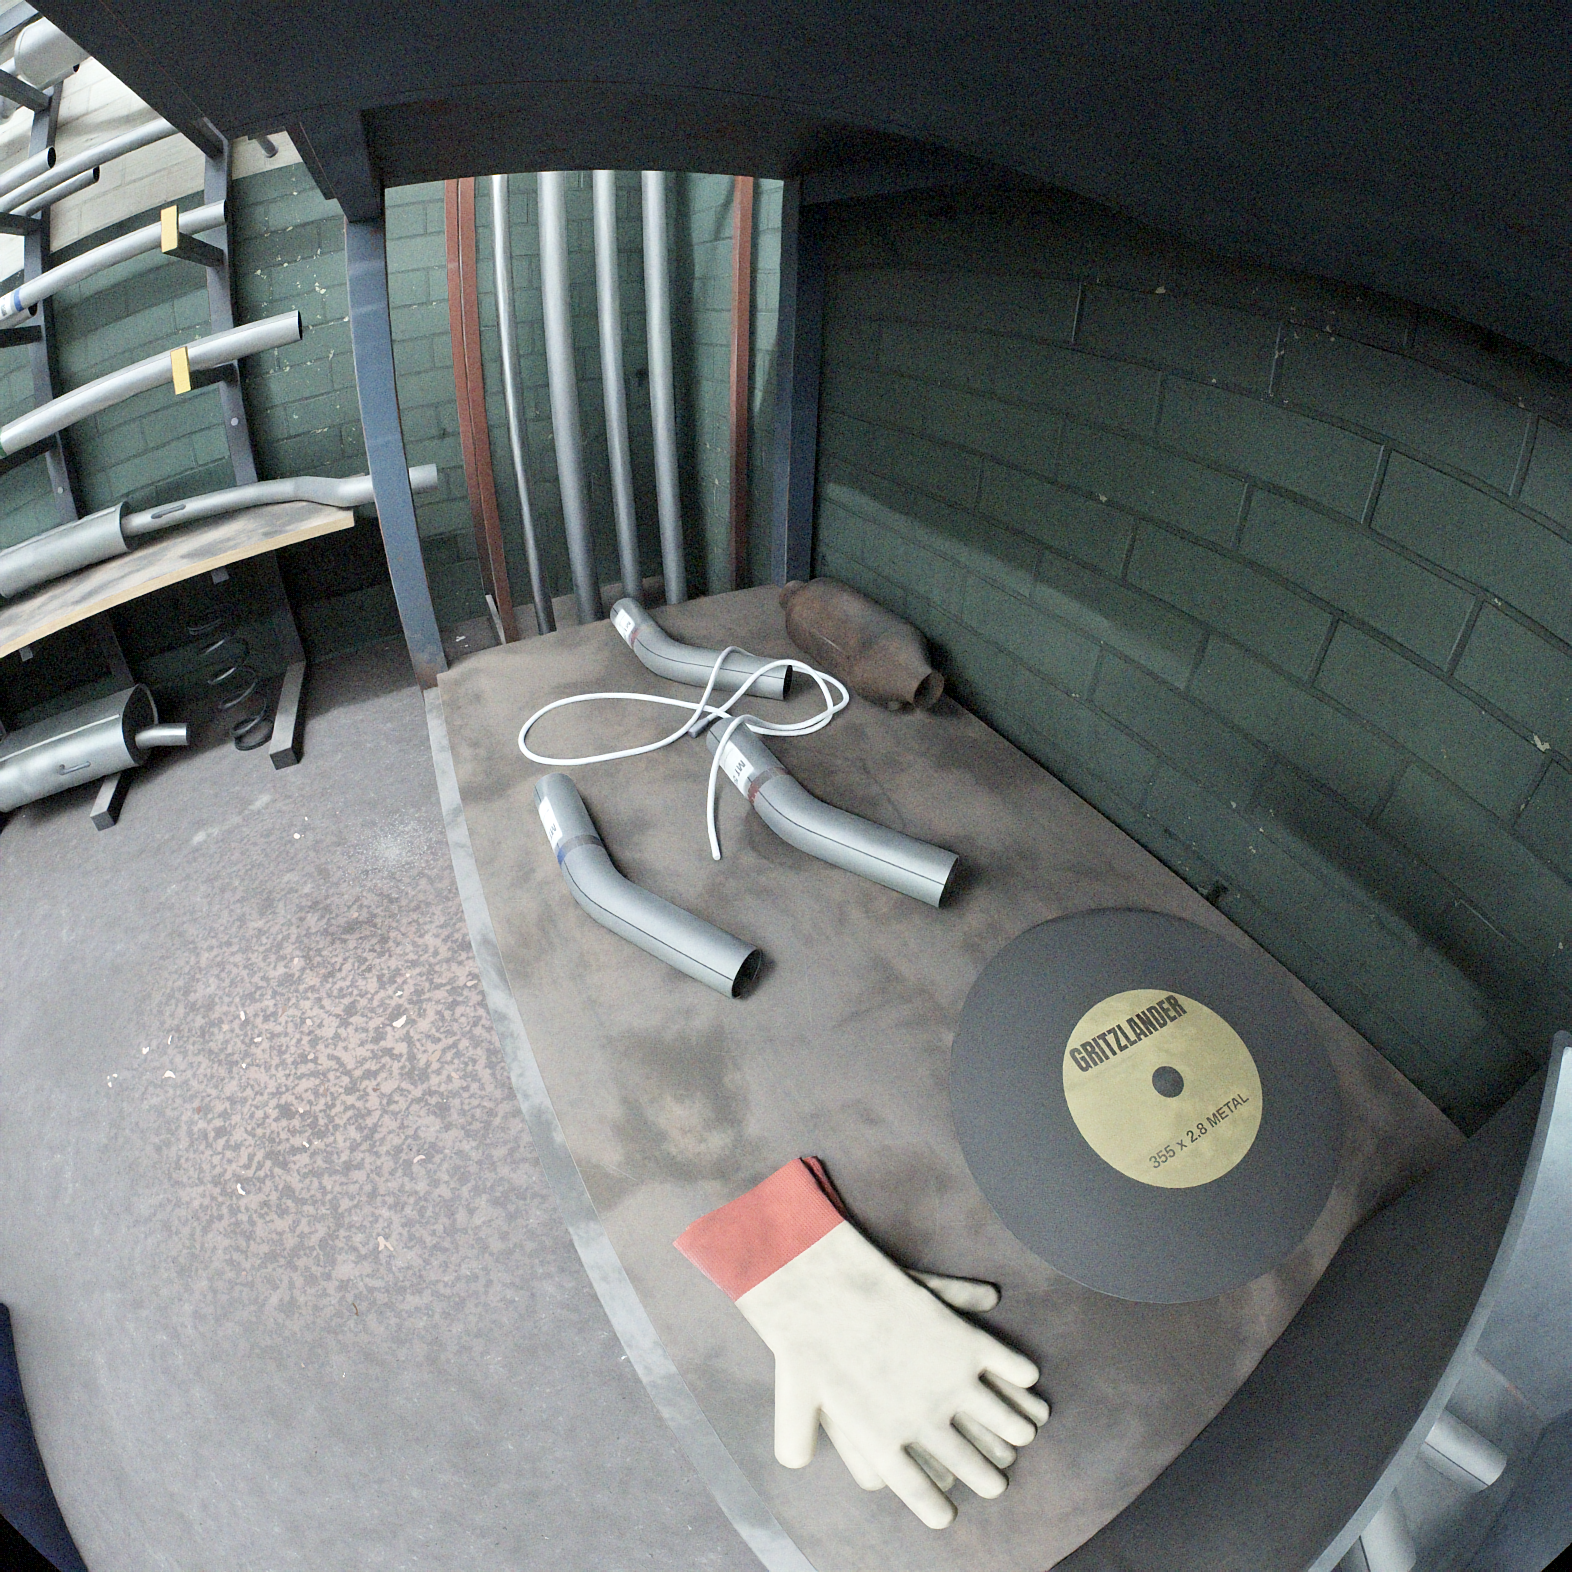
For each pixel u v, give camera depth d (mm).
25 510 716
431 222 982
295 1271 395
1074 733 757
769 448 1184
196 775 980
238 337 697
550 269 1021
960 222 645
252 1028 611
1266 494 472
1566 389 207
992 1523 185
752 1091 442
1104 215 493
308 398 1042
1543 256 81
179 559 792
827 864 631
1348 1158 350
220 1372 266
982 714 894
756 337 1108
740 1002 504
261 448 1033
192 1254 359
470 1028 675
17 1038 449
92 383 568
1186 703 610
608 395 1217
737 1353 287
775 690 839
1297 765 512
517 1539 234
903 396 840
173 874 780
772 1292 296
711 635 996
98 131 397
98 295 624
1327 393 389
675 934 508
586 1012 485
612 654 942
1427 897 406
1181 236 310
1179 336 487
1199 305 457
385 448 692
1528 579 284
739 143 586
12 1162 307
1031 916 583
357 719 1157
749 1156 400
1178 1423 219
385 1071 610
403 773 1036
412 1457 276
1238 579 523
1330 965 505
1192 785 626
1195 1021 472
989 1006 496
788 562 1111
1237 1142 378
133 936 666
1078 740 755
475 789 692
